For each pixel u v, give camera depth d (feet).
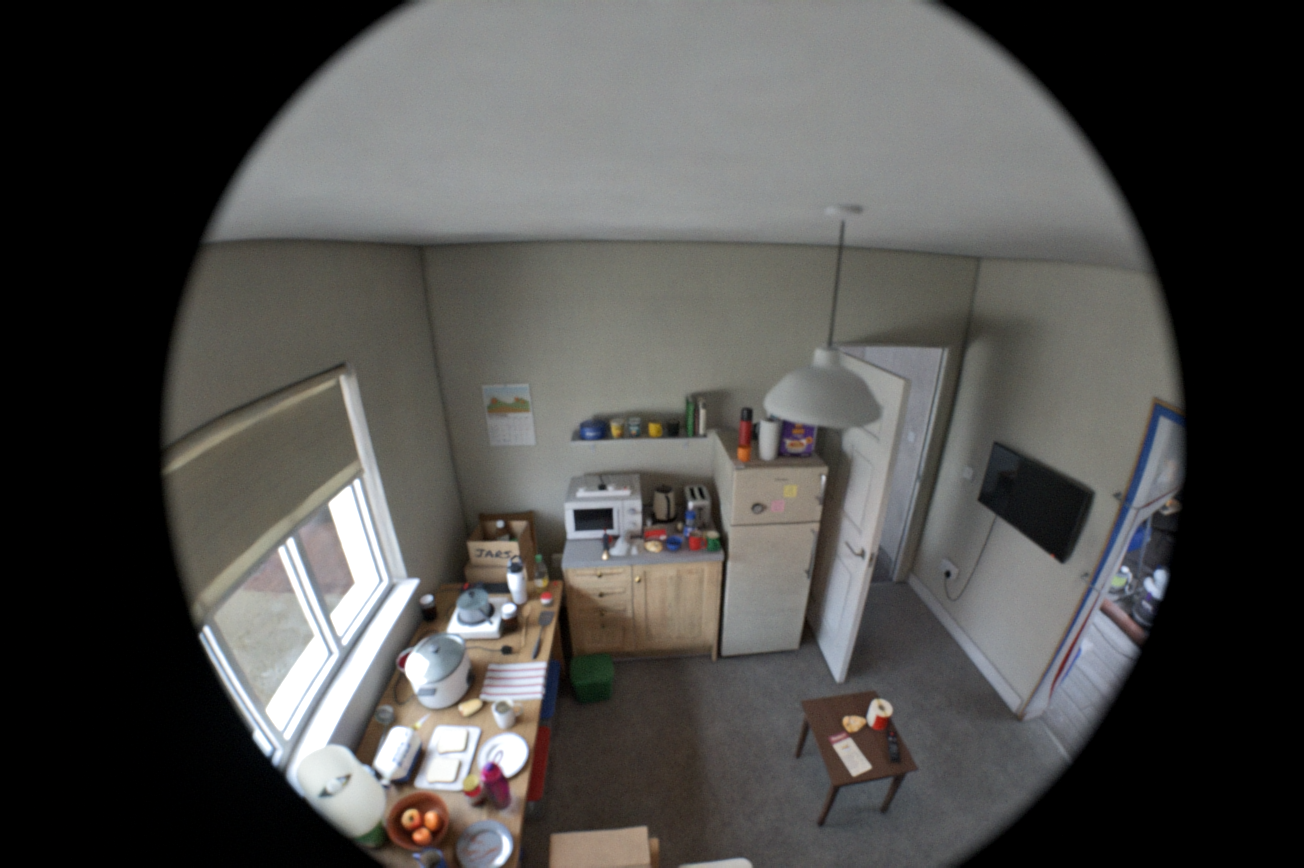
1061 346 7.234
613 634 9.221
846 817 6.543
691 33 0.855
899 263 9.017
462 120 1.372
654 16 0.784
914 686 8.959
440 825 4.298
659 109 1.353
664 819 6.624
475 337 8.778
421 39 0.786
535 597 8.150
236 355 3.843
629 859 4.445
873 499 7.734
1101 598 6.709
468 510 10.158
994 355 8.919
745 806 6.817
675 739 8.010
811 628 10.687
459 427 9.421
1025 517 7.916
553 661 8.748
